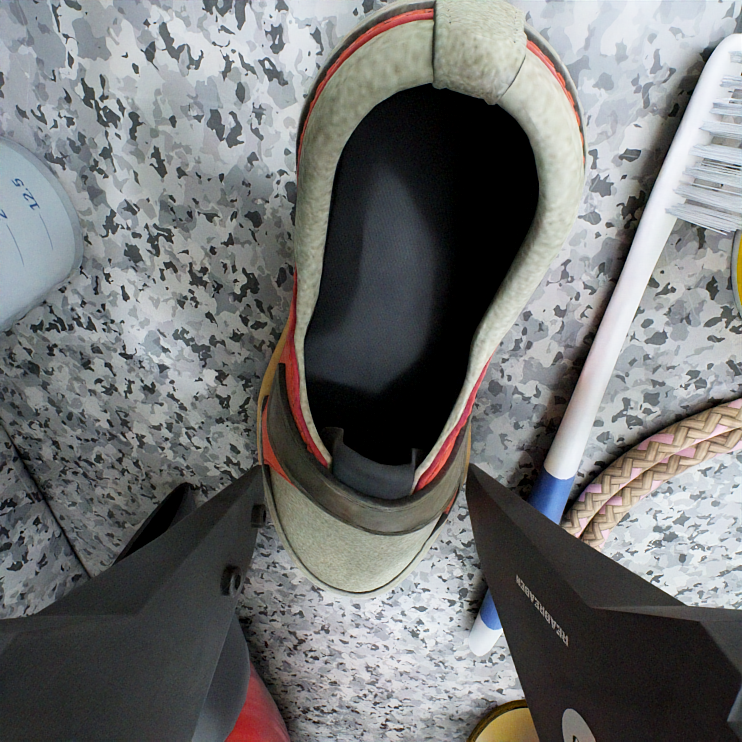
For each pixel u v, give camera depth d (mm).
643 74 82
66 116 100
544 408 121
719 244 95
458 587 165
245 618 197
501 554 98
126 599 68
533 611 85
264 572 177
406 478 73
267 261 111
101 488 165
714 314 102
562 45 82
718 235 94
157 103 96
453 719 217
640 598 69
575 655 71
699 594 149
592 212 95
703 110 75
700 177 79
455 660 190
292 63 89
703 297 101
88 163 105
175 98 95
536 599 83
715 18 77
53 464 162
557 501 121
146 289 120
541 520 92
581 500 130
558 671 77
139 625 66
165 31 89
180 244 112
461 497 142
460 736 224
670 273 99
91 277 120
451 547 154
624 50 81
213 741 139
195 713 85
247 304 118
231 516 97
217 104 95
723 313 102
